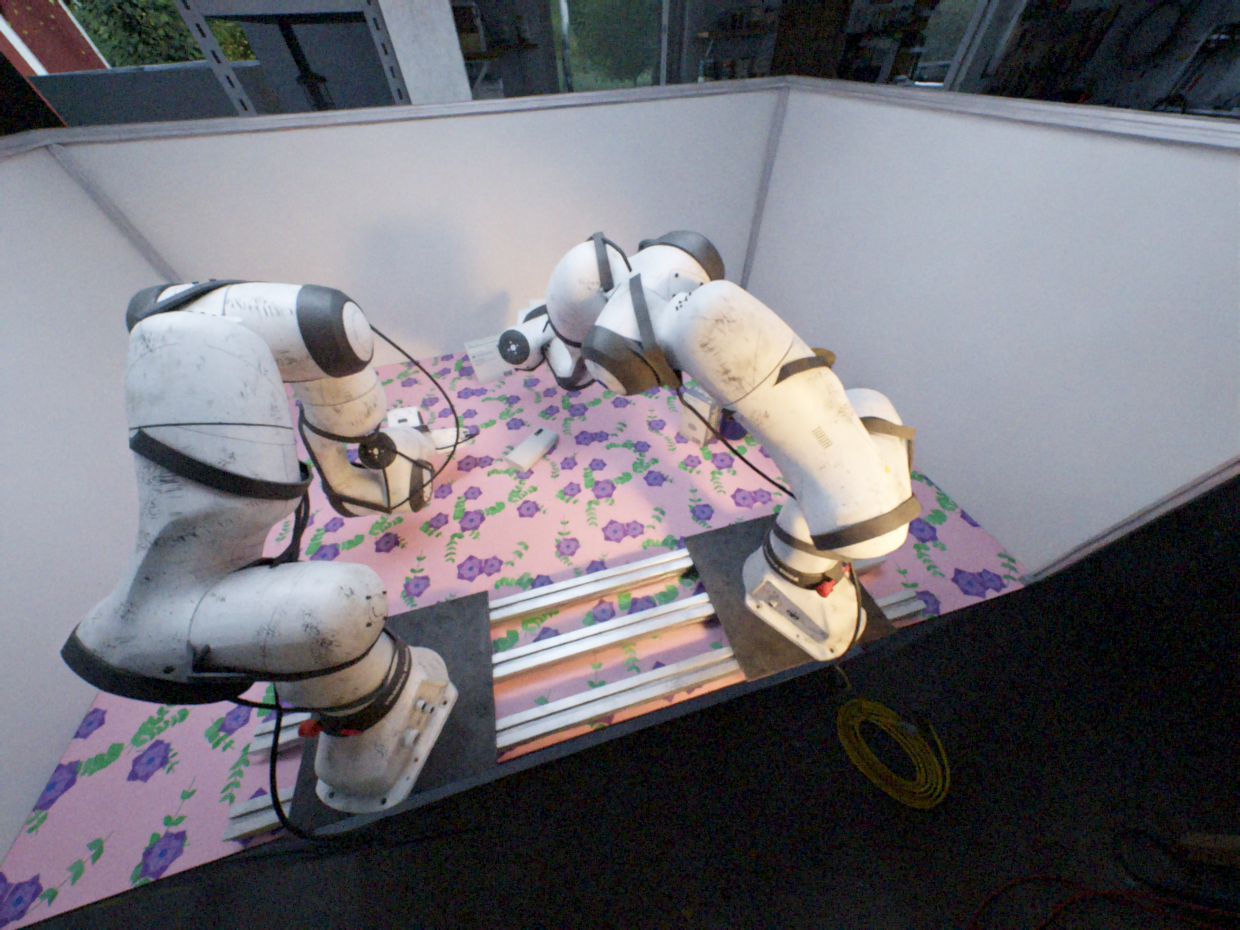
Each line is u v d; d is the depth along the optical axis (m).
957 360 0.829
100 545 0.757
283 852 0.930
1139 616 1.598
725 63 2.637
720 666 0.656
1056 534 0.732
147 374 0.322
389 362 1.376
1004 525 0.815
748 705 1.436
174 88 2.414
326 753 0.522
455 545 0.879
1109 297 0.599
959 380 0.835
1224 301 0.505
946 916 1.089
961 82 1.704
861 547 0.411
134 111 2.428
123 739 0.655
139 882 0.542
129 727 0.666
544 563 0.841
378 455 0.702
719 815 1.240
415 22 0.891
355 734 0.501
